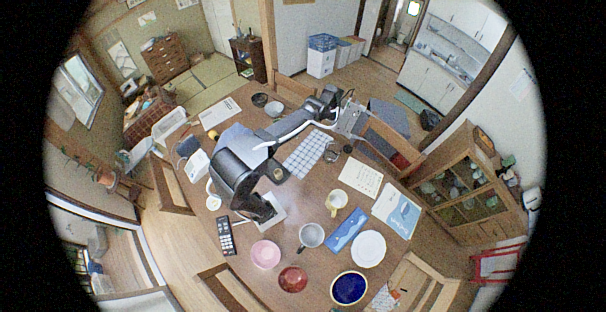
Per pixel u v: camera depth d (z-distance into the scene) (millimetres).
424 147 1212
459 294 558
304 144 791
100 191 703
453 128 849
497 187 420
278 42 1665
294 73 2299
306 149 776
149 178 1385
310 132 838
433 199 1149
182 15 1992
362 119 1279
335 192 609
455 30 1052
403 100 2095
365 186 669
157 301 546
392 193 633
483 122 585
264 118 897
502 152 494
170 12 1740
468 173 733
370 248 512
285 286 425
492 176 440
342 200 609
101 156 906
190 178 658
